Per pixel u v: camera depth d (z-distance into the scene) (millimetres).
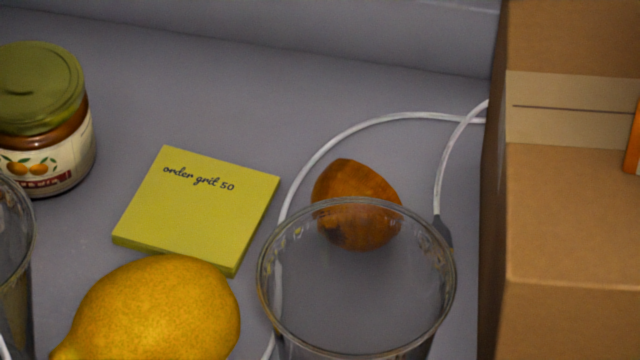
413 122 955
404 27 958
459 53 965
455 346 846
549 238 692
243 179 914
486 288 798
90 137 907
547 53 768
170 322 772
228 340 795
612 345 708
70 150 888
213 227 889
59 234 894
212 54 991
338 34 974
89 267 879
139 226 888
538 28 780
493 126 831
